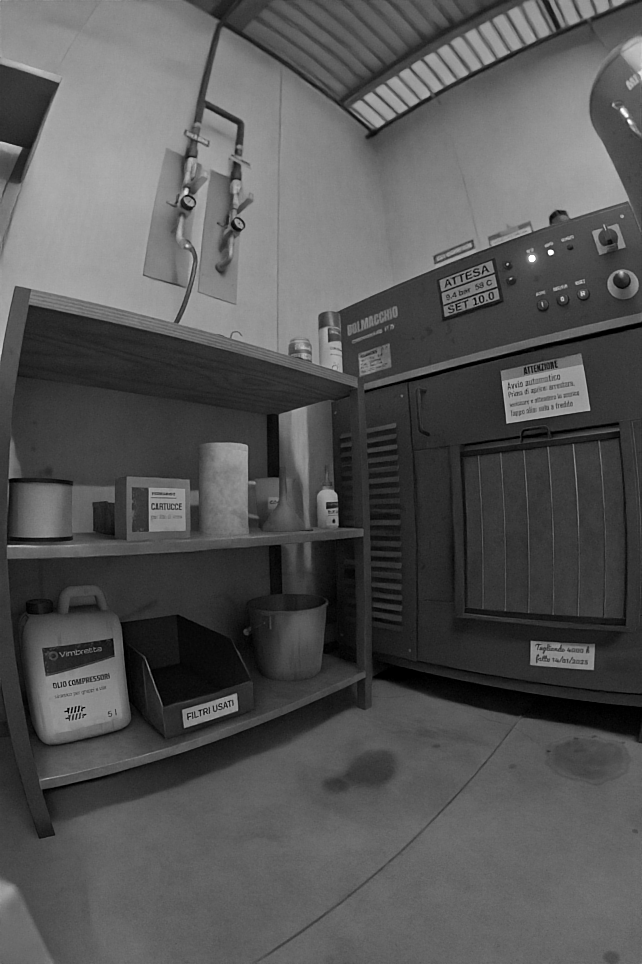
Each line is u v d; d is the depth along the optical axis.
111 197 0.998
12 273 0.806
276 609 1.122
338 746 0.803
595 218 0.713
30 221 0.831
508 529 0.861
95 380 0.905
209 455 0.871
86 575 0.902
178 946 0.274
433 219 1.854
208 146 1.151
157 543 0.652
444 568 0.990
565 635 0.751
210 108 1.186
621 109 0.694
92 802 0.540
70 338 0.663
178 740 0.634
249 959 0.266
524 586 0.820
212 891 0.378
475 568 0.912
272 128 1.514
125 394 1.020
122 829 0.484
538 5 2.990
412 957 0.261
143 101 1.062
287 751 0.786
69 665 0.592
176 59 1.155
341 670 0.998
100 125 0.956
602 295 0.720
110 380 0.915
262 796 0.621
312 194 1.655
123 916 0.305
